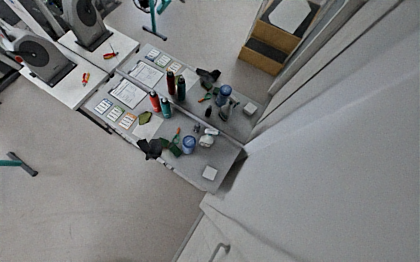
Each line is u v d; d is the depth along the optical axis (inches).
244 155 48.86
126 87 49.61
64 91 55.44
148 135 44.97
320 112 21.54
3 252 66.04
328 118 20.71
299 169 19.80
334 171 14.69
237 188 37.67
